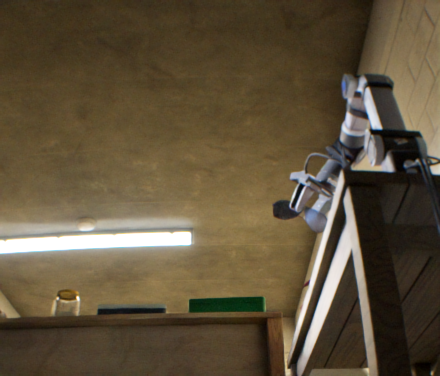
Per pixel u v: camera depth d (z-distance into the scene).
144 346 1.831
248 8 1.864
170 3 1.834
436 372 1.614
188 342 1.834
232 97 2.376
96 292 4.281
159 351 1.824
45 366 1.810
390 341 0.746
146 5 1.839
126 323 1.839
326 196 1.408
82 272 3.974
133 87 2.297
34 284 4.121
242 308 1.852
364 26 1.930
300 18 1.908
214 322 1.842
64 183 2.977
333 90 2.316
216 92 2.344
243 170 2.915
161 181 2.999
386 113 0.991
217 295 4.370
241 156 2.800
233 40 2.035
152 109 2.445
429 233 0.821
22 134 2.557
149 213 3.298
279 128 2.585
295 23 1.936
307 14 1.886
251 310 1.847
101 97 2.348
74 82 2.241
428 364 1.628
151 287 4.225
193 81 2.272
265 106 2.434
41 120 2.470
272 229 3.484
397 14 1.576
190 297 4.397
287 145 2.710
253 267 3.953
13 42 1.971
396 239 0.817
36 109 2.392
